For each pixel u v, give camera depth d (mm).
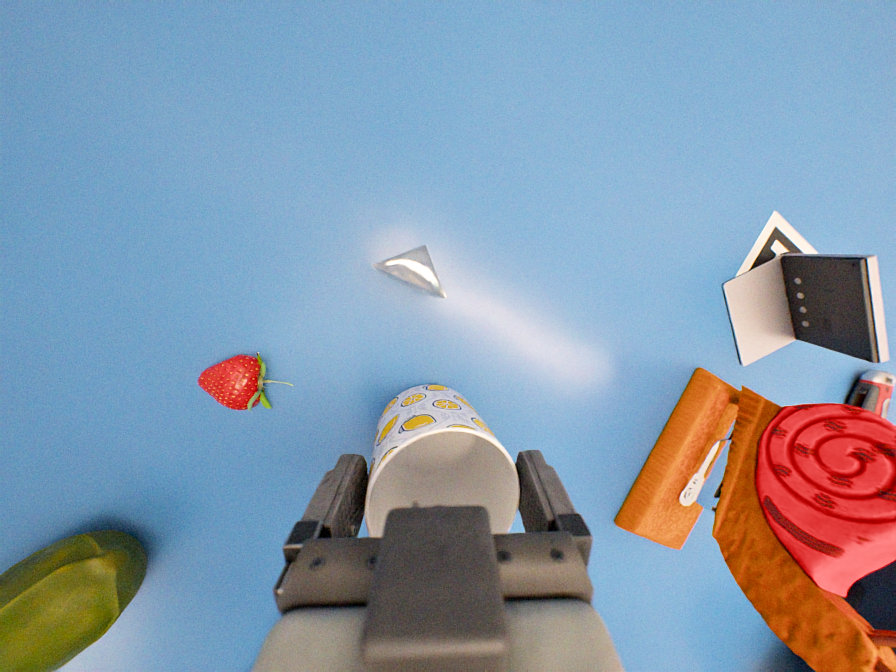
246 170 189
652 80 234
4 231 170
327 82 191
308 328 208
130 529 203
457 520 88
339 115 195
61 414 186
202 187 186
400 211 210
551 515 122
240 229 193
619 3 222
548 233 234
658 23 229
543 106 220
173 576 212
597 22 220
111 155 175
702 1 234
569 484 268
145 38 171
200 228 188
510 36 210
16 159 167
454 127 210
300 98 190
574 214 236
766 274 275
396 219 210
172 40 174
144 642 214
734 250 271
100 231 178
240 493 214
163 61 174
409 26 196
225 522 214
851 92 274
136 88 173
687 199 254
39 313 178
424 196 212
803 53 258
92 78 169
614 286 251
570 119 226
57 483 191
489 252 227
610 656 76
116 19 168
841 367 317
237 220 192
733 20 241
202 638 222
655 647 317
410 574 74
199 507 209
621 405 268
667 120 241
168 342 193
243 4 178
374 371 221
